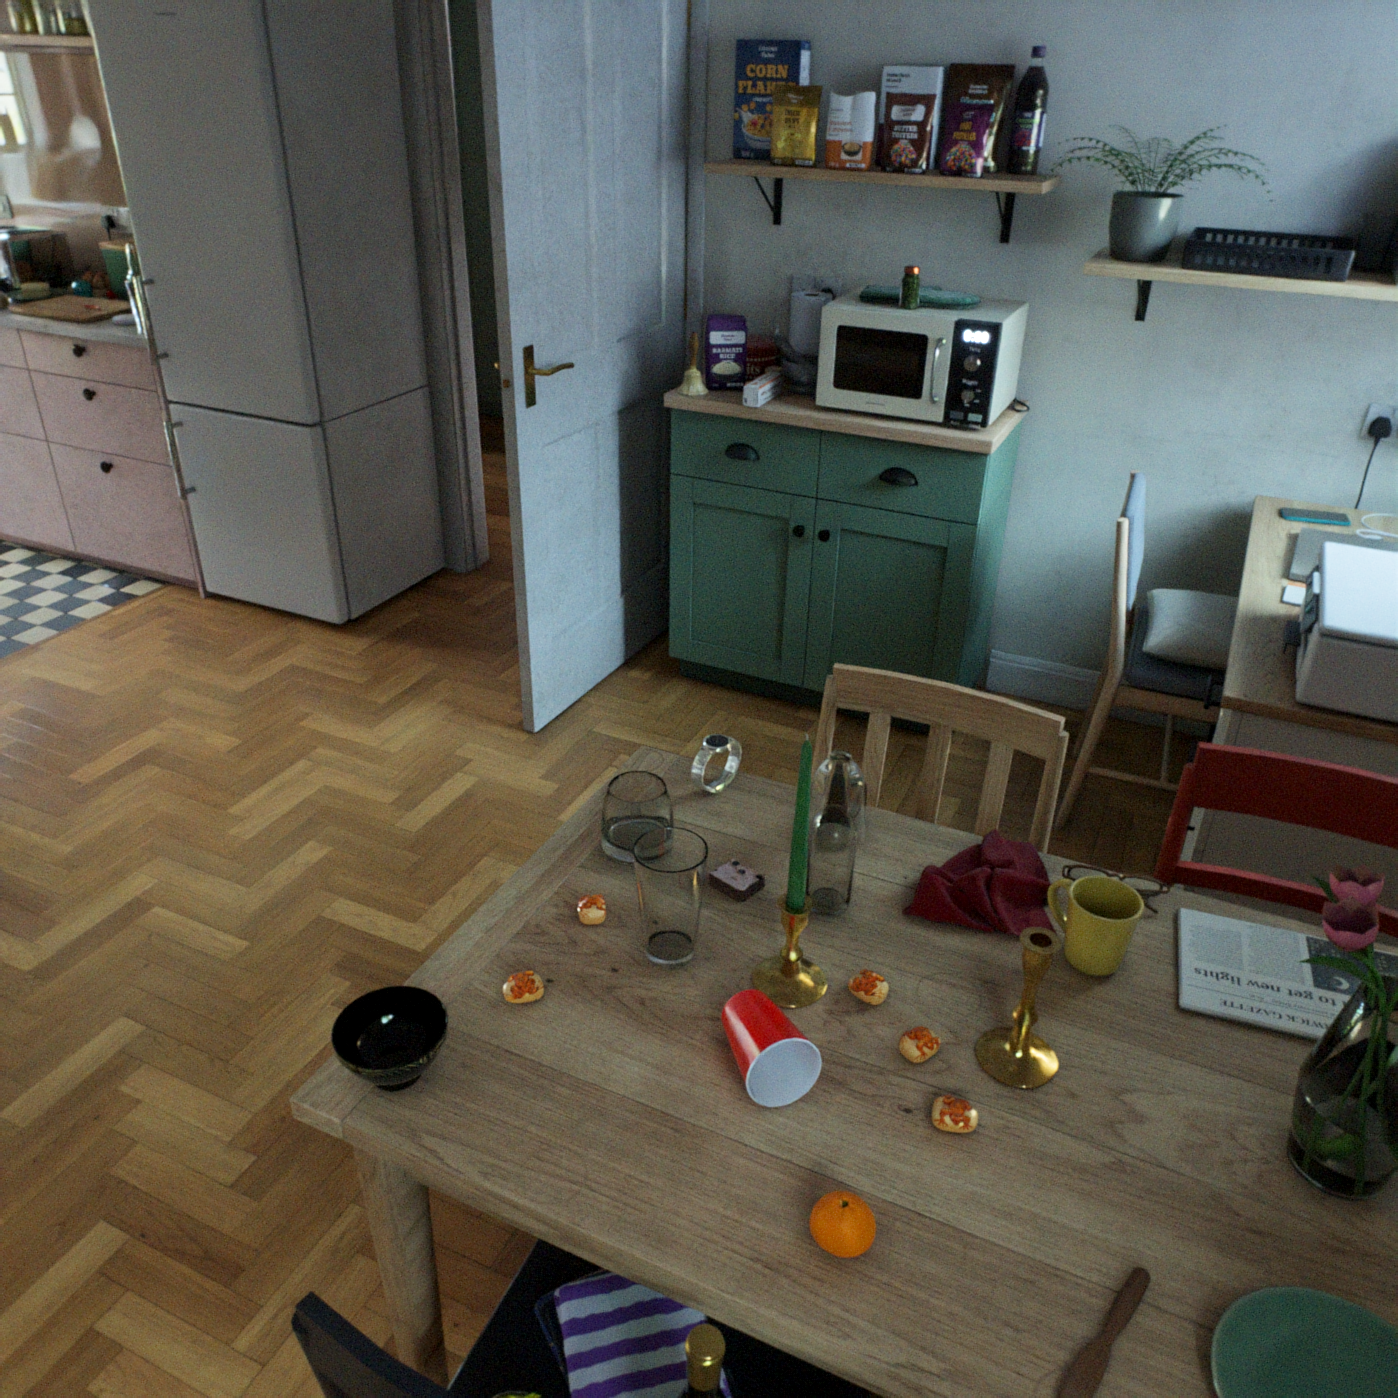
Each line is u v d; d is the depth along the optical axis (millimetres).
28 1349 1748
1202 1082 1266
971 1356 996
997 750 1821
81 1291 1830
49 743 3242
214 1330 1778
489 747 3263
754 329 3438
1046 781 1776
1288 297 2818
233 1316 1798
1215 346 2933
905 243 3147
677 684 3603
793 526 3187
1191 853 2253
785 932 1470
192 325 3546
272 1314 1802
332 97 3304
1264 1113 1230
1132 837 2939
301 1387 1705
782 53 2994
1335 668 1965
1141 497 2708
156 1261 1877
